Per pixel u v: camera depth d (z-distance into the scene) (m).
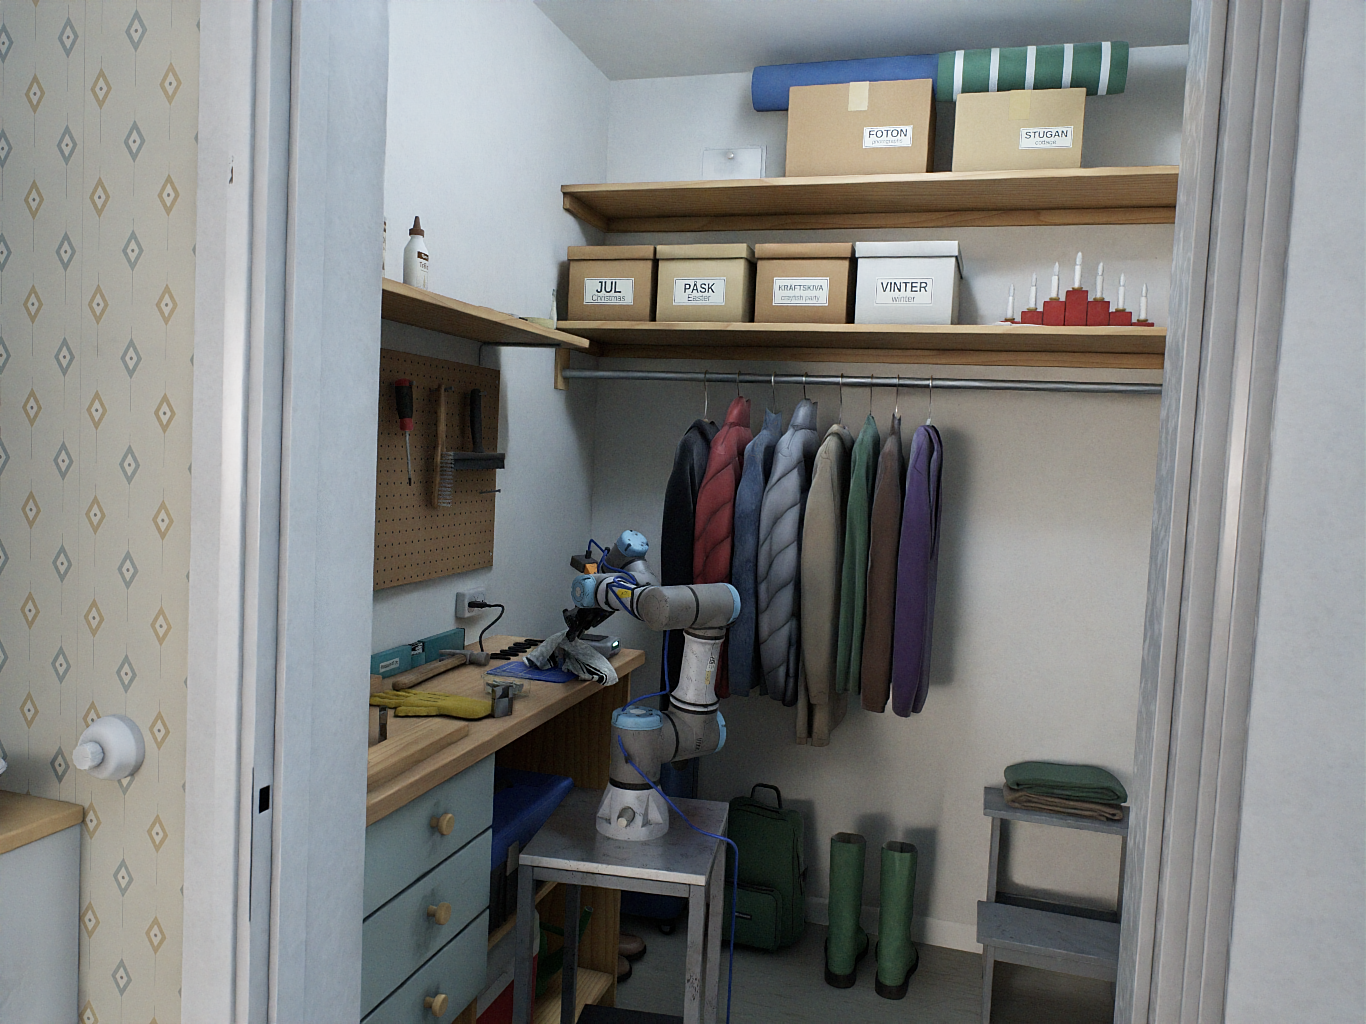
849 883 2.611
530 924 1.636
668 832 1.755
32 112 1.063
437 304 1.750
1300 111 0.665
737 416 2.621
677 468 2.513
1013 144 2.460
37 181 1.065
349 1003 1.206
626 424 3.108
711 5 2.517
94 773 1.039
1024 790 2.621
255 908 1.033
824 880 2.988
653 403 3.079
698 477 2.660
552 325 2.264
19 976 1.025
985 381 2.506
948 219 2.784
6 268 1.083
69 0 1.042
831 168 2.585
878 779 2.928
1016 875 2.827
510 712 1.797
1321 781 0.670
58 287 1.063
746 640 2.489
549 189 2.710
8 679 1.108
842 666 2.422
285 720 1.041
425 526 2.171
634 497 3.110
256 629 1.009
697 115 3.000
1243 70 0.733
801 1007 2.536
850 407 2.905
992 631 2.817
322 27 1.027
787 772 3.007
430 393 2.156
